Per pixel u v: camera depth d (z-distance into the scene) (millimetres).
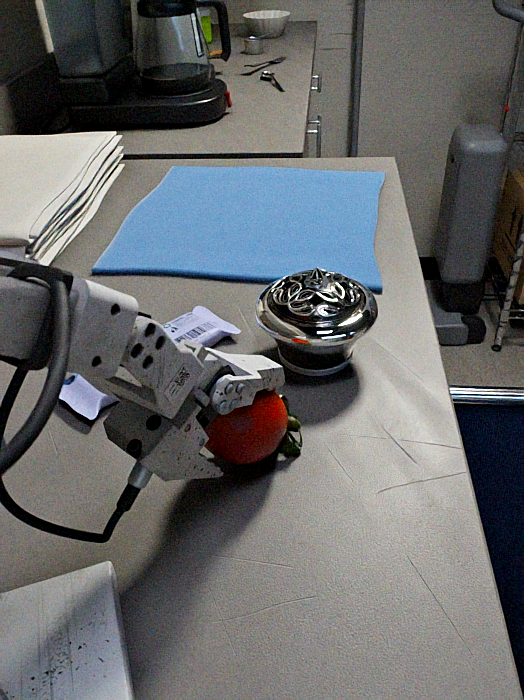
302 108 1091
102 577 333
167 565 355
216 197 775
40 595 326
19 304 188
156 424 298
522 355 1939
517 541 735
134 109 1010
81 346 212
